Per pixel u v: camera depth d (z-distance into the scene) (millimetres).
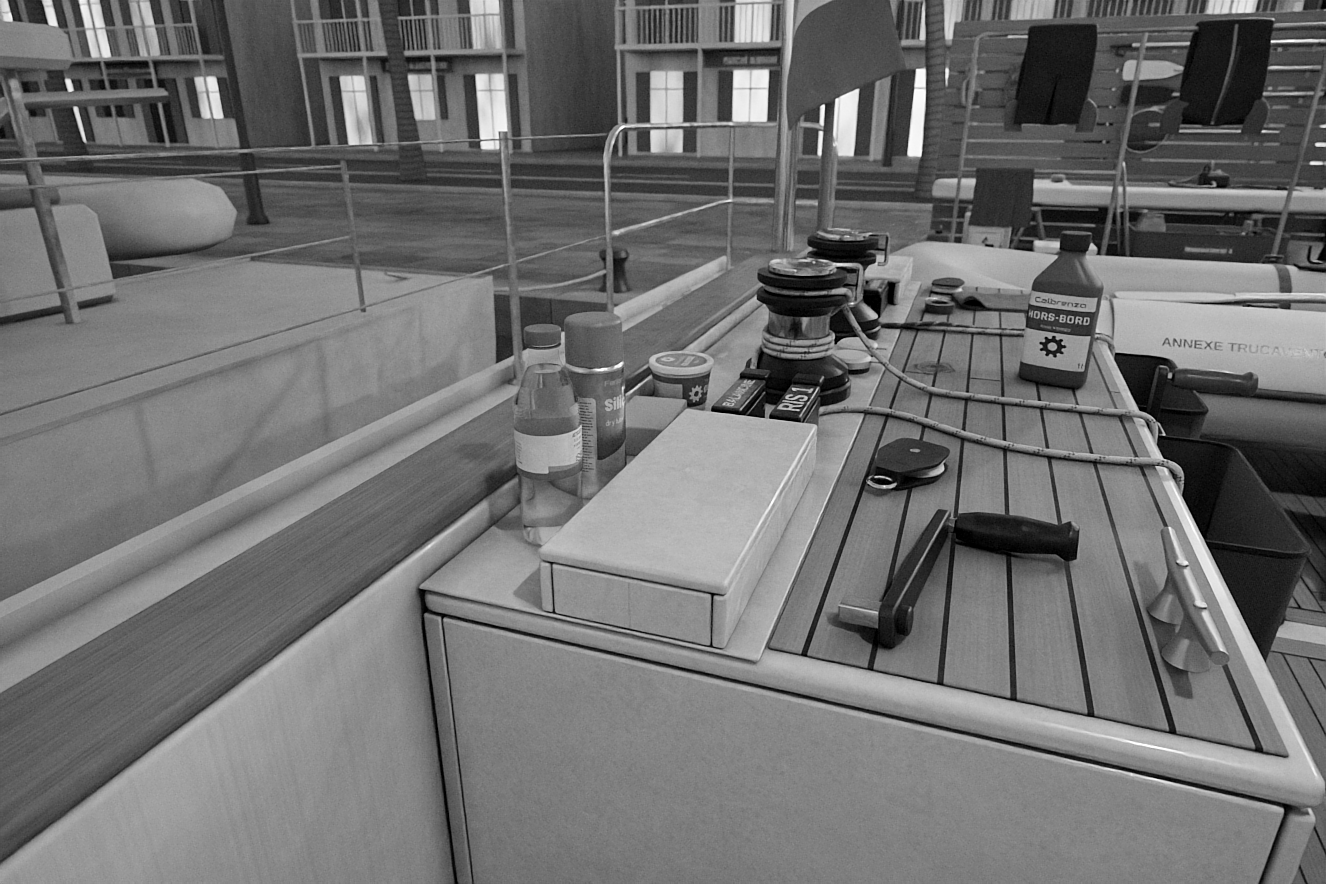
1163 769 568
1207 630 603
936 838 652
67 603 1238
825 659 653
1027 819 618
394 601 726
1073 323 1261
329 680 659
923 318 1747
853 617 677
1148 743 571
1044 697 608
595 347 856
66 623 1214
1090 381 1335
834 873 701
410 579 744
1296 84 6313
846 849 687
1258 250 5567
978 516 810
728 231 3905
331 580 662
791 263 1203
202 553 1408
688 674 681
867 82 1915
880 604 675
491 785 811
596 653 707
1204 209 6141
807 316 1201
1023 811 617
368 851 737
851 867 692
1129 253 5869
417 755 791
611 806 764
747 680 662
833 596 735
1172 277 3012
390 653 730
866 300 1740
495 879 861
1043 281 1271
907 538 837
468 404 2137
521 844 827
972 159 7241
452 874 884
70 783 466
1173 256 5746
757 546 727
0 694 532
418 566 753
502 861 846
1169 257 5756
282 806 627
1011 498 925
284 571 675
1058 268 1255
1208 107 4392
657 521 734
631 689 706
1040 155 7055
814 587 749
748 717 674
